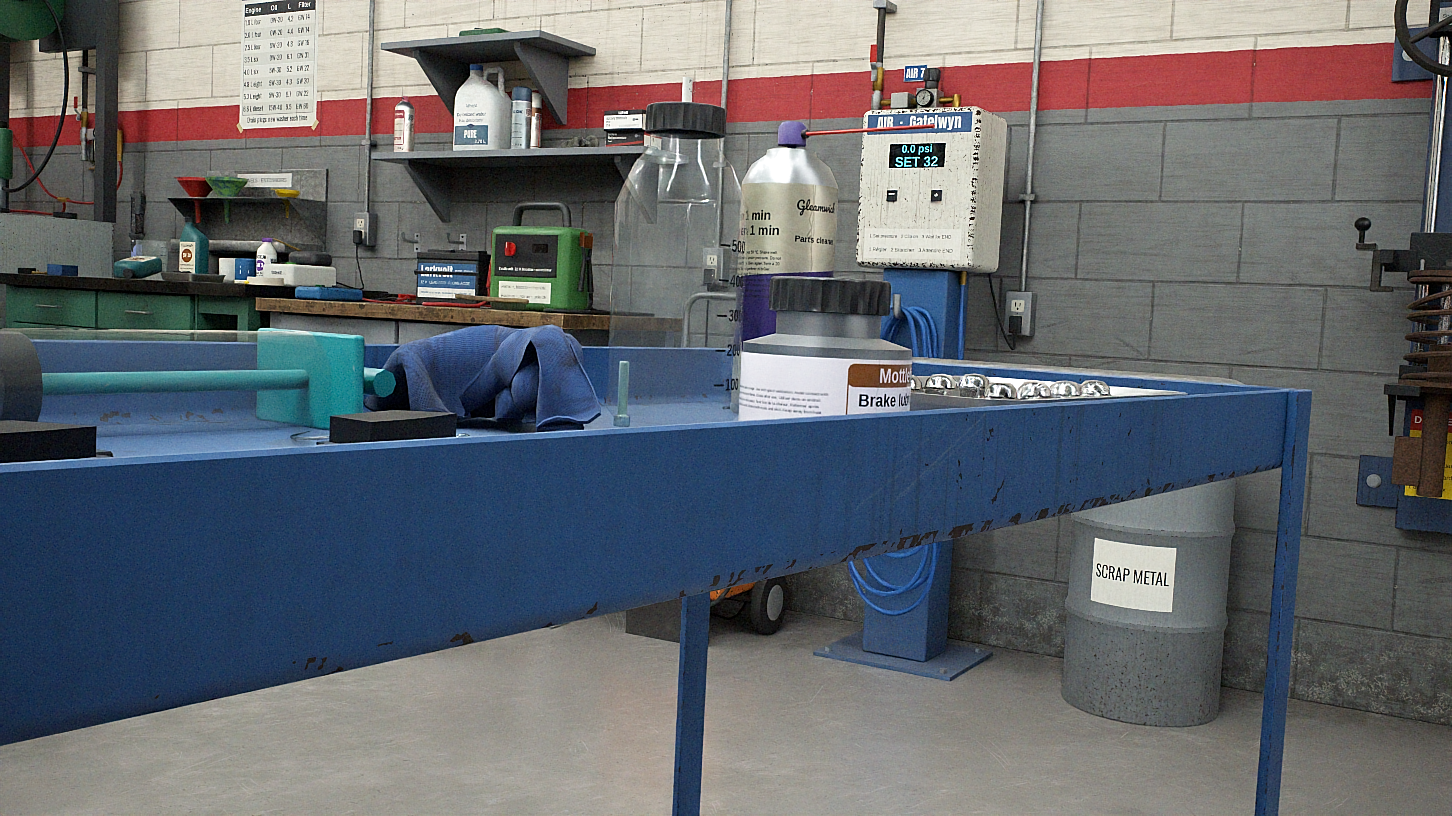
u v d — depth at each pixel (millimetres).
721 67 4004
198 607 224
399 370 687
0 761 2416
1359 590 3170
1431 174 2961
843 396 513
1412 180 3079
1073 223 3483
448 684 3033
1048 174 3511
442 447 262
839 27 3802
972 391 741
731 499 338
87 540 208
